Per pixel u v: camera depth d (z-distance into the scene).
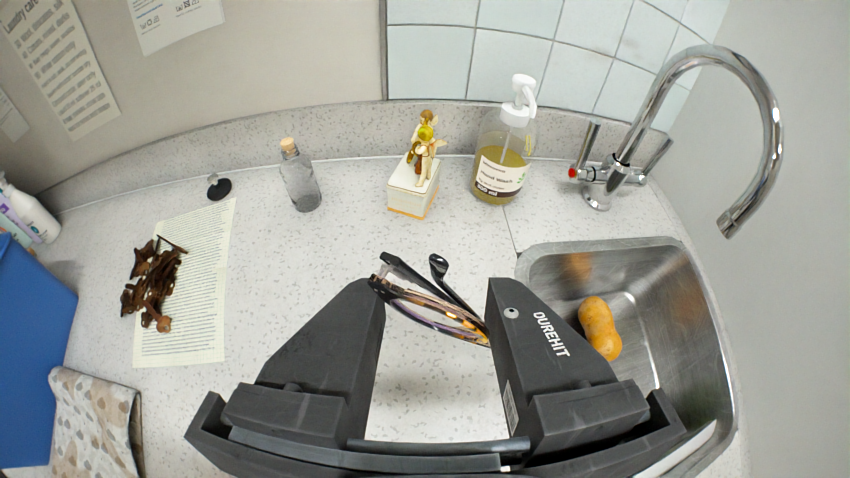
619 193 0.407
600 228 0.360
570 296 0.471
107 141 0.270
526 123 0.286
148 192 0.363
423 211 0.339
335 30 0.261
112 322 0.224
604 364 0.080
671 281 0.379
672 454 0.205
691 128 0.328
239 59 0.260
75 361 0.169
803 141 0.114
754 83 0.097
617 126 0.377
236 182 0.376
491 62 0.306
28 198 0.181
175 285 0.273
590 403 0.061
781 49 0.100
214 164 0.370
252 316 0.266
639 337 0.433
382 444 0.064
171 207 0.344
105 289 0.248
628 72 0.301
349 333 0.099
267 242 0.320
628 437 0.066
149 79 0.228
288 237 0.325
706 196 0.320
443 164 0.410
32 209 0.193
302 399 0.065
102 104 0.210
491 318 0.125
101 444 0.120
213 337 0.246
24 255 0.111
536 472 0.050
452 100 0.353
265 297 0.280
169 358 0.221
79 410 0.125
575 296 0.475
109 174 0.311
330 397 0.066
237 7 0.203
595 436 0.058
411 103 0.343
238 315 0.265
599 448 0.063
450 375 0.249
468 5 0.243
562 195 0.391
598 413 0.057
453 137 0.394
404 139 0.390
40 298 0.135
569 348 0.089
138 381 0.194
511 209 0.368
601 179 0.340
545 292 0.436
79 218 0.318
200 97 0.285
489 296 0.131
